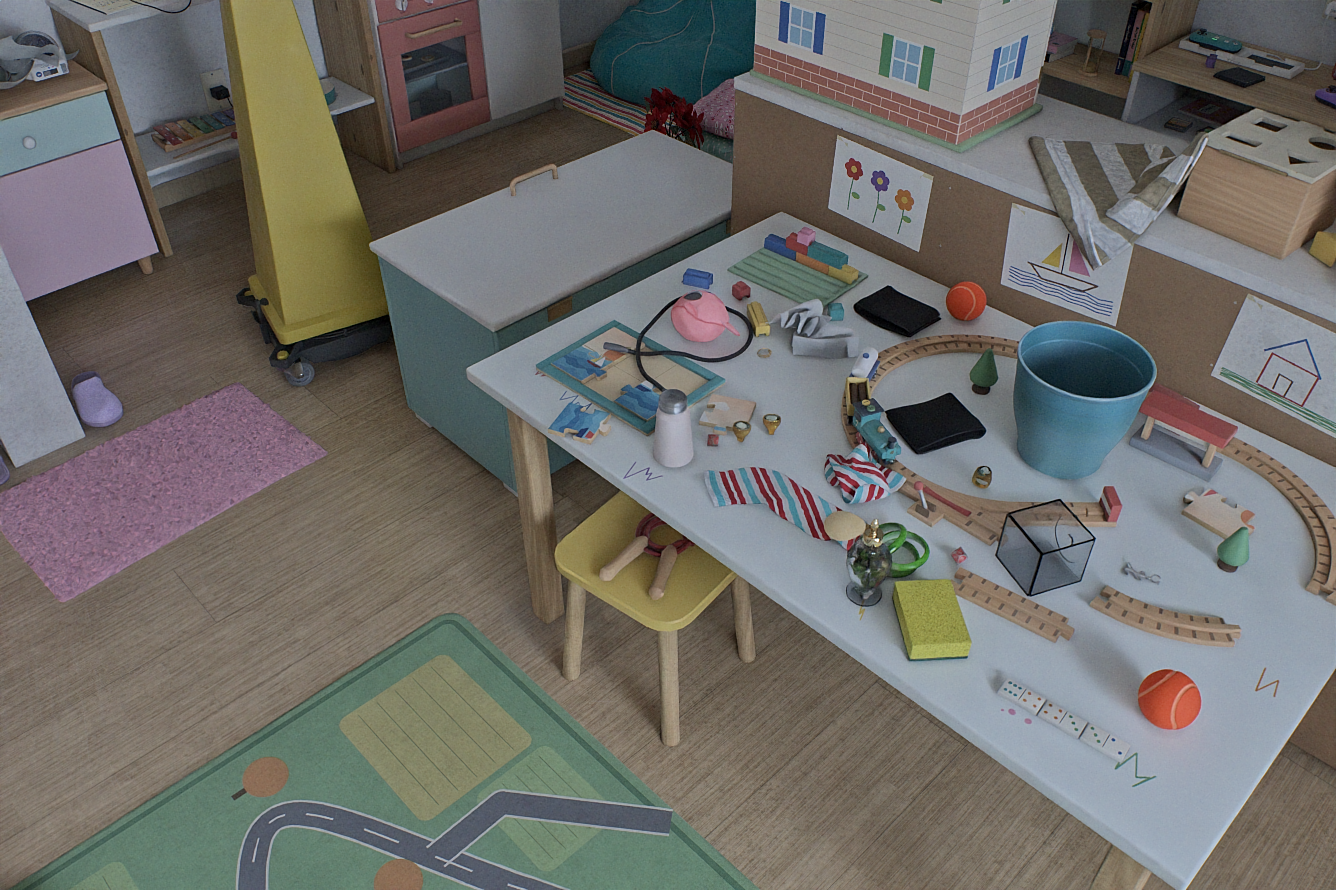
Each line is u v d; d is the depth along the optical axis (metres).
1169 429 1.507
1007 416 1.602
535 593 2.011
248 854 1.676
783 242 1.940
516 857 1.676
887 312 1.782
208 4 3.164
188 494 2.318
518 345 1.743
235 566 2.160
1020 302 1.805
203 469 2.382
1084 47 3.406
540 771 1.795
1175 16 3.049
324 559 2.176
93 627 2.035
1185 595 1.328
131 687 1.928
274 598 2.094
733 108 3.453
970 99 1.750
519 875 1.653
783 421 1.592
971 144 1.801
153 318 2.857
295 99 2.321
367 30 3.218
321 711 1.886
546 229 2.279
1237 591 1.333
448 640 2.010
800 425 1.585
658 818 1.729
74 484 2.343
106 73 2.754
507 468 2.261
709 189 2.421
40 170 2.663
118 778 1.783
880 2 1.765
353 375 2.658
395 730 1.856
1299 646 1.265
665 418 1.463
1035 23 1.785
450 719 1.874
